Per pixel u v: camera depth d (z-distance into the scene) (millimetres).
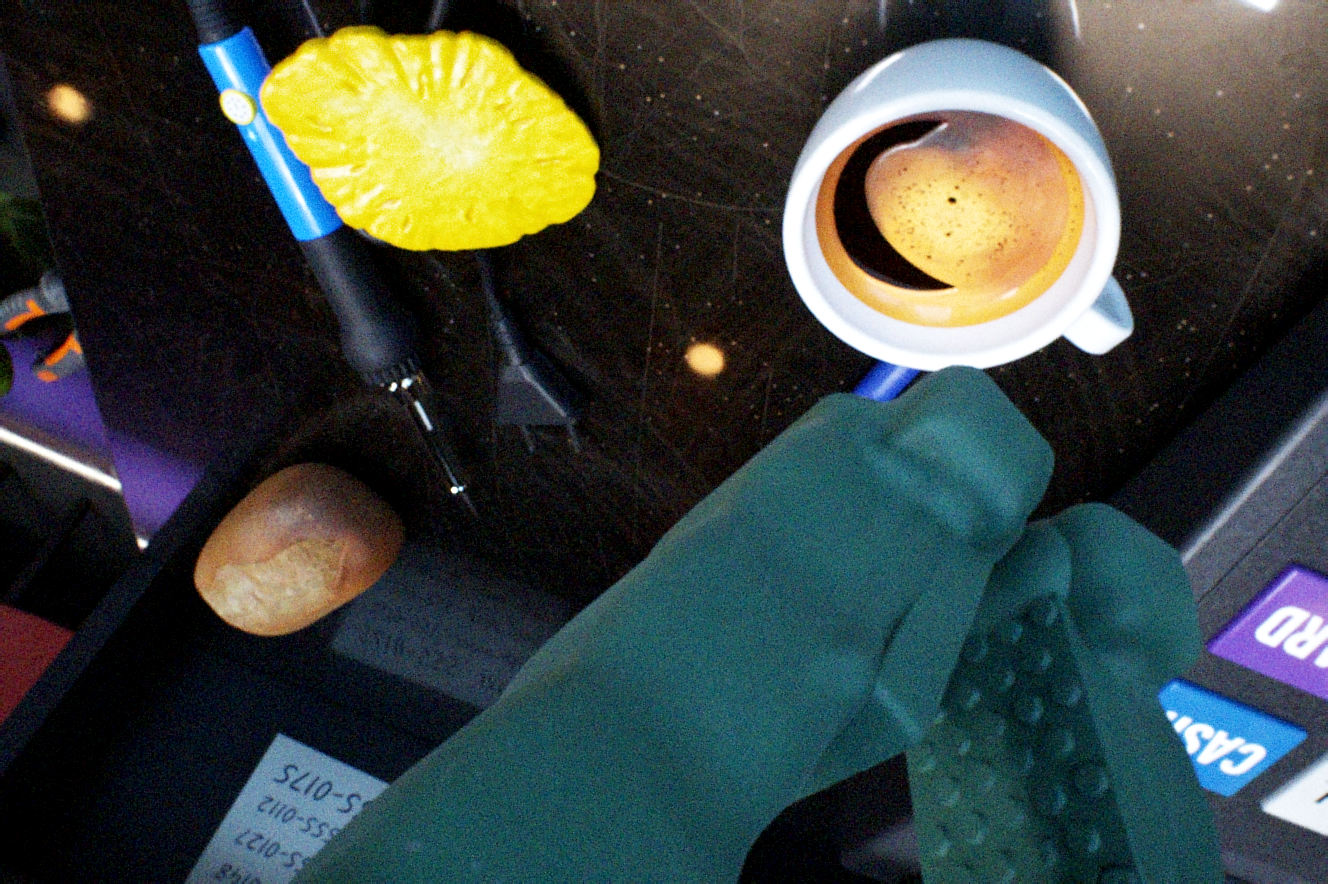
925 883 80
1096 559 82
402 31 240
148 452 432
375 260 301
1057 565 84
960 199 184
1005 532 77
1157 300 233
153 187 306
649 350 296
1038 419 272
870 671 59
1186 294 230
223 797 534
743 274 265
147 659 542
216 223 310
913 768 88
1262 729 253
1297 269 217
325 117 218
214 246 318
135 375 389
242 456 410
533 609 431
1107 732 74
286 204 264
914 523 75
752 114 230
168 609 545
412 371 307
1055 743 75
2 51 282
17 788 442
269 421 384
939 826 81
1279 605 229
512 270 288
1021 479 77
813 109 224
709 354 290
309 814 542
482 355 319
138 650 524
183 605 551
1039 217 182
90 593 2758
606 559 385
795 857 560
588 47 229
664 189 252
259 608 409
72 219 329
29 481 2539
